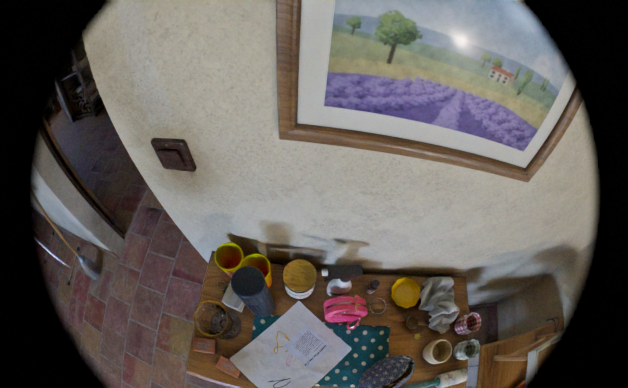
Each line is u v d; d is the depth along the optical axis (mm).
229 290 652
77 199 975
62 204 837
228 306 676
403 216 517
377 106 306
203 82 300
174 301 1328
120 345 1057
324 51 252
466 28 192
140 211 1670
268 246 726
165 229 1608
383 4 195
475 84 247
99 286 1263
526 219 474
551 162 314
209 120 357
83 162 1930
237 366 560
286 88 288
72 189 923
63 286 1149
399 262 730
